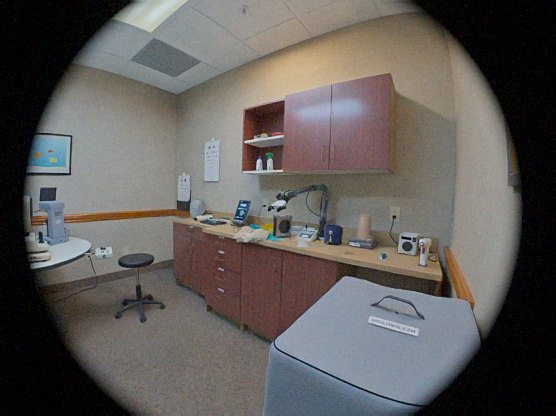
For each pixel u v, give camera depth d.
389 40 1.501
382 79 1.293
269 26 1.755
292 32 1.814
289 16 1.613
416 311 0.443
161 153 3.102
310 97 1.595
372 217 1.670
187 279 2.503
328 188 1.870
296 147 1.685
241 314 1.813
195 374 1.329
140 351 1.477
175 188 3.297
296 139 1.682
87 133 2.298
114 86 2.469
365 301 0.523
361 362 0.321
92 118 2.320
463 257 0.870
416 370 0.294
